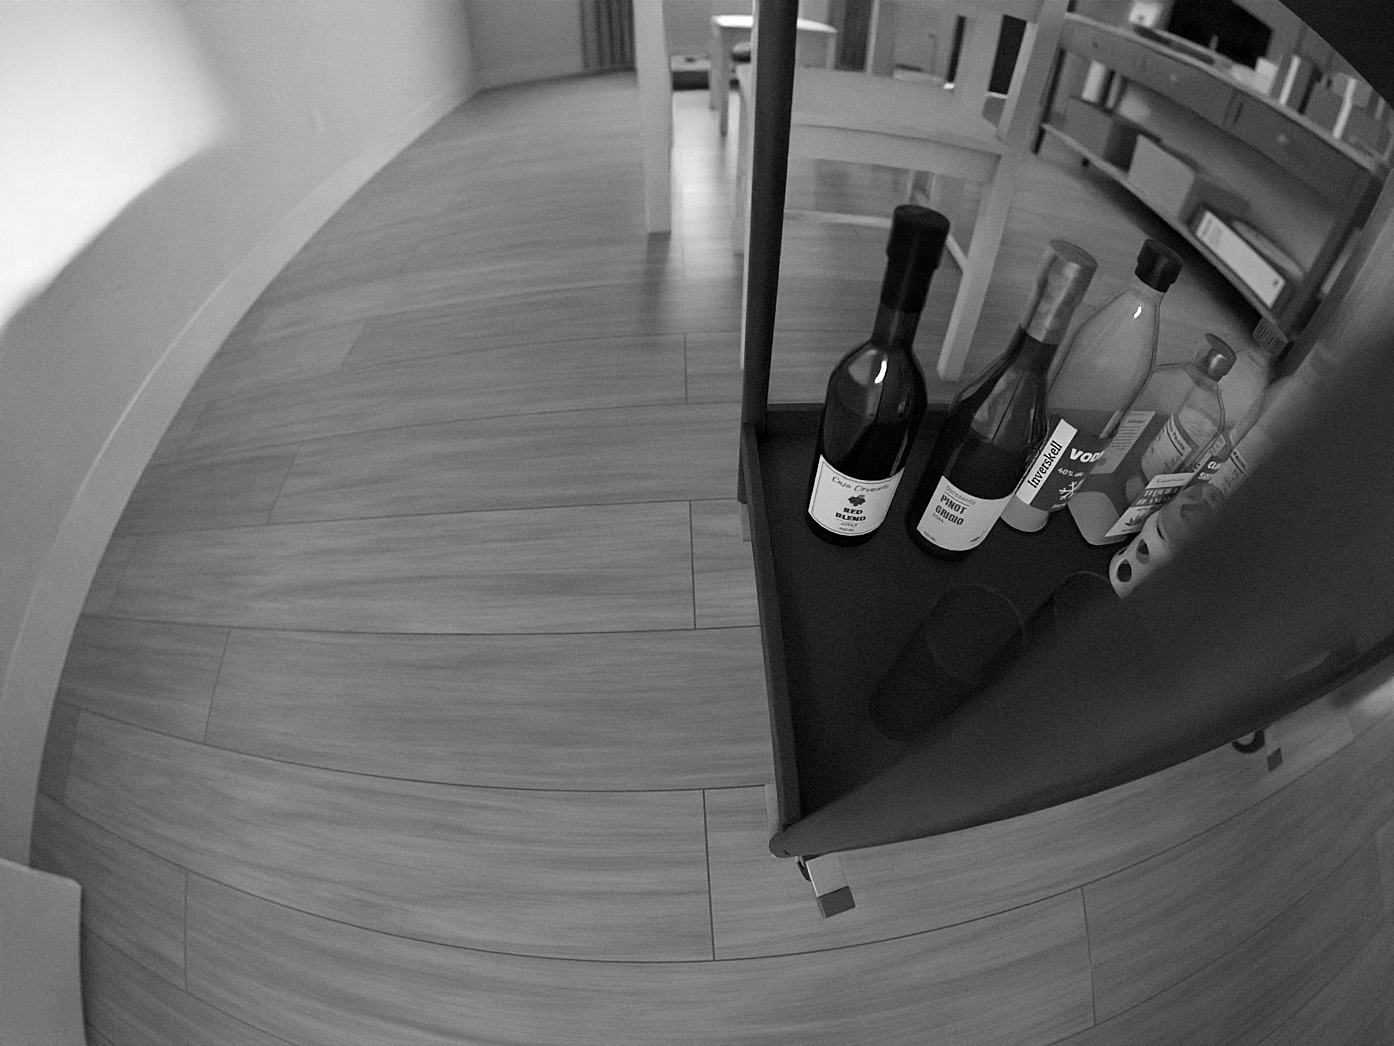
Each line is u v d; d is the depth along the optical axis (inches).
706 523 31.13
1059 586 19.13
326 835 20.44
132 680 23.30
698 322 41.60
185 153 31.28
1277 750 19.18
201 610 26.81
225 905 17.02
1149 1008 14.93
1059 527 20.68
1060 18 16.81
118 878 15.64
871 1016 17.05
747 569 29.53
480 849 21.08
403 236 54.05
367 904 18.82
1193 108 40.52
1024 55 19.75
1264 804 19.99
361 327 43.23
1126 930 17.76
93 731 20.58
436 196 60.86
